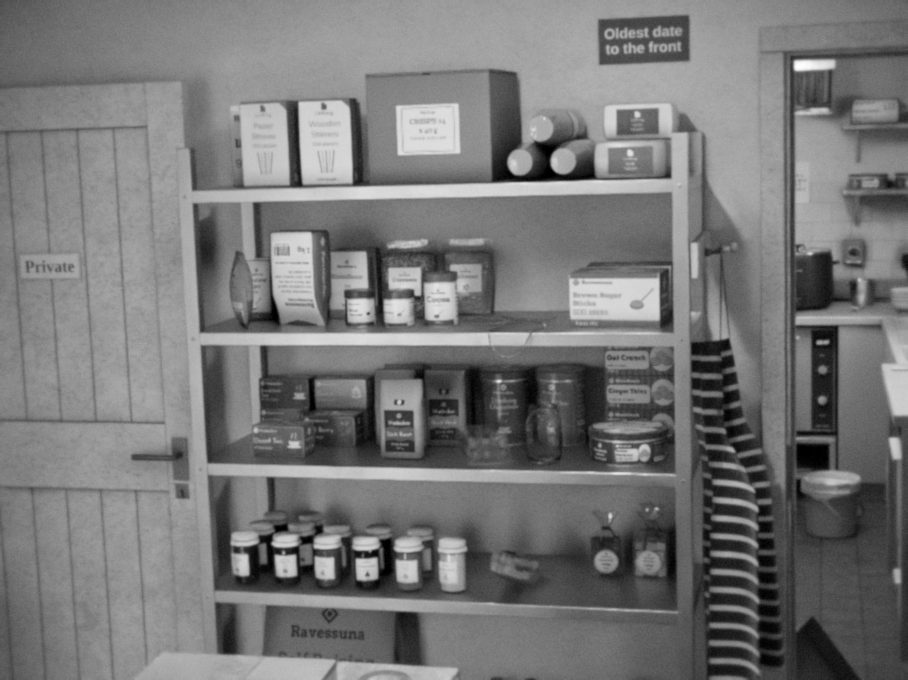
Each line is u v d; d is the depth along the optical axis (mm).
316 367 3938
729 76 3577
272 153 3512
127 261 3869
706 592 3567
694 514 3708
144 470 3928
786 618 3727
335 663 2064
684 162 3214
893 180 7473
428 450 3653
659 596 3475
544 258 3749
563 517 3831
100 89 3807
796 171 7578
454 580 3540
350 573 3739
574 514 3823
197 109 3918
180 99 3758
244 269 3544
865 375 6973
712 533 3435
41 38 3998
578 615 3416
